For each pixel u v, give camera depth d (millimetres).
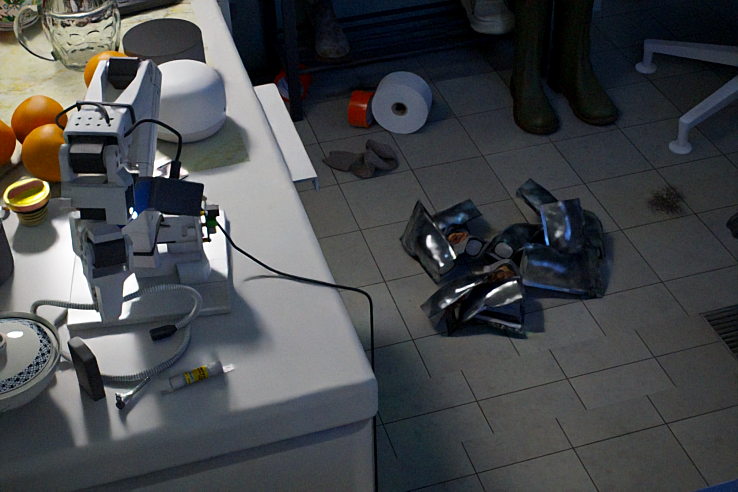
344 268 2459
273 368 1045
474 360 2221
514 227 2408
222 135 1367
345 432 1064
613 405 2116
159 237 1115
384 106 2846
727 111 2934
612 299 2356
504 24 2953
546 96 2908
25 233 1221
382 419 2102
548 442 2047
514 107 2941
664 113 2934
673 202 2621
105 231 954
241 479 1054
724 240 2505
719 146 2804
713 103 2762
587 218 2480
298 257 1176
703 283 2390
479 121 2926
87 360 982
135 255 1084
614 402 2122
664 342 2249
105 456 978
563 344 2251
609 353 2227
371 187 2702
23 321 1025
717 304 2335
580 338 2264
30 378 968
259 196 1265
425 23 3247
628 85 3053
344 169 2754
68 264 1176
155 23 1483
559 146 2823
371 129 2909
